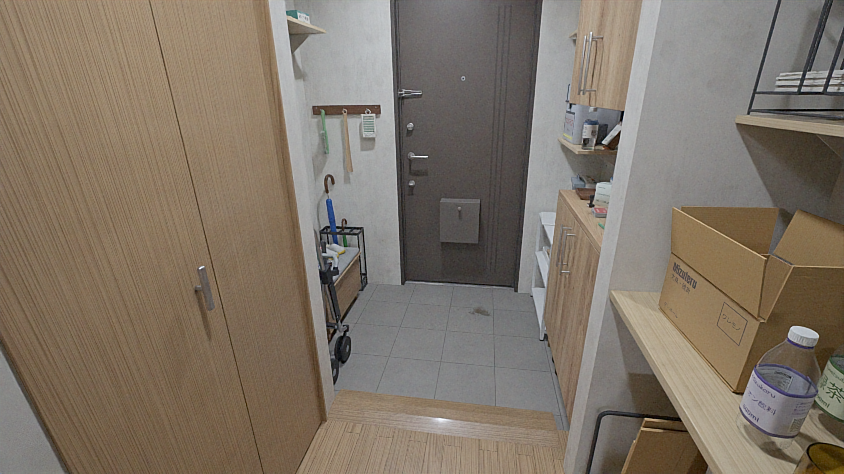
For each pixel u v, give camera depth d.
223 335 1.041
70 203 0.636
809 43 0.812
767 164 0.910
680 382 0.740
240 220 1.093
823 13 0.659
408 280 3.051
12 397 0.556
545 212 2.546
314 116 2.615
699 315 0.816
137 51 0.746
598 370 1.198
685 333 0.865
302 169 1.429
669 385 0.734
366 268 2.971
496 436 1.658
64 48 0.615
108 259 0.707
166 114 0.822
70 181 0.635
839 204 0.888
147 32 0.765
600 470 1.347
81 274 0.659
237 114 1.058
